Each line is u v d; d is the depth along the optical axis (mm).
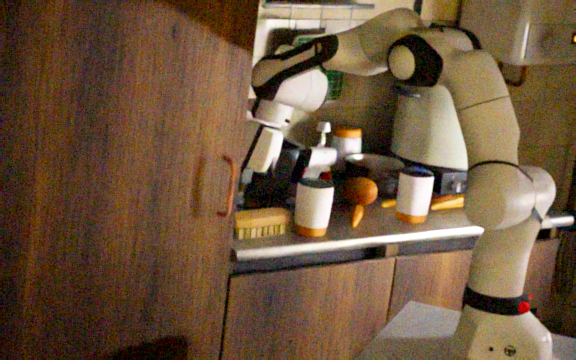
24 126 2775
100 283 2984
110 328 3031
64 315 2955
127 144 2923
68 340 2979
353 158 3810
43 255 2884
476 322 2856
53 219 2873
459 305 3636
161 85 2929
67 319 2962
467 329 2879
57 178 2851
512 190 2755
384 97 4075
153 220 3015
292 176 3729
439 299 3587
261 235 3269
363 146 4083
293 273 3283
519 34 3945
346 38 3008
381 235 3392
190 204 3058
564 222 3747
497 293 2844
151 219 3011
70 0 2754
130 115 2907
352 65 3010
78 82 2816
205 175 3059
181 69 2946
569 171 4623
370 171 3693
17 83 2740
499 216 2738
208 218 3097
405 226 3484
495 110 2798
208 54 2973
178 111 2971
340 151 3858
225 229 3132
